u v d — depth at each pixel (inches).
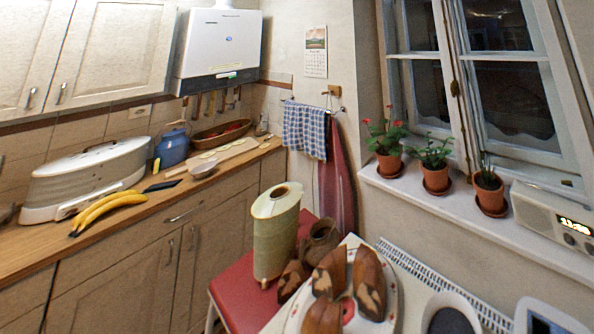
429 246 29.41
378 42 50.20
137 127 47.03
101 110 43.89
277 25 63.83
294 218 30.96
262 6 71.81
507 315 23.61
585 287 20.65
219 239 38.74
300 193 32.73
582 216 22.25
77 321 27.16
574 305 20.88
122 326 29.41
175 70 50.47
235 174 42.55
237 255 40.18
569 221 22.38
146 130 47.93
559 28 31.15
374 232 34.58
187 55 48.02
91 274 28.49
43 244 27.71
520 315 16.69
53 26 35.62
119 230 30.90
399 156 36.00
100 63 38.50
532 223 24.39
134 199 33.40
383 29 48.17
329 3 50.93
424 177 33.82
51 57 34.84
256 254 28.52
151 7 45.24
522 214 25.10
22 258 25.99
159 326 31.69
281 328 20.88
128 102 46.85
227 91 57.18
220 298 26.88
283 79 56.59
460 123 35.06
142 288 31.33
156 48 44.38
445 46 38.61
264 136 54.29
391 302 21.82
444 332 19.13
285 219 29.87
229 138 52.44
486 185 28.47
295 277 26.68
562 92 28.64
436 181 30.98
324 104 46.24
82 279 27.93
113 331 28.82
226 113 59.84
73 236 28.21
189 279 34.93
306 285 23.81
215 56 51.97
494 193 26.83
